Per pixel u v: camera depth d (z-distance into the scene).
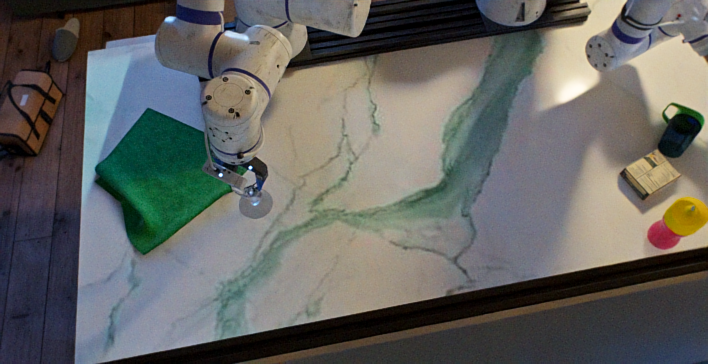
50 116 2.476
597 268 0.451
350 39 1.595
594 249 1.331
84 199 1.412
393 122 1.509
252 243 1.350
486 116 1.514
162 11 2.795
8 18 2.786
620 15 1.338
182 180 1.431
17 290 2.128
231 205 1.398
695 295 0.504
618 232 1.351
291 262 1.326
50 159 2.399
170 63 1.085
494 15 1.595
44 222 2.260
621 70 1.581
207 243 1.351
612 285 0.444
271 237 1.356
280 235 1.359
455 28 1.619
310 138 1.488
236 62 1.026
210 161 1.087
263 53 1.039
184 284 1.304
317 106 1.537
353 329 0.435
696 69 1.579
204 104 0.973
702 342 0.869
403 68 1.595
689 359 1.103
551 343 0.589
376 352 0.455
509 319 0.441
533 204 1.389
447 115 1.517
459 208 1.386
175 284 1.304
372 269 1.315
